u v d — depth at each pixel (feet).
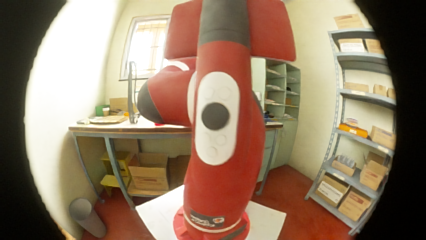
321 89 3.330
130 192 2.237
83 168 1.643
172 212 0.836
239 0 0.343
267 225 0.663
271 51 0.492
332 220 1.054
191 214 0.501
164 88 0.688
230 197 0.460
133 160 2.654
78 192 1.167
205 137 0.434
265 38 0.479
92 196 1.735
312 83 3.762
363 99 1.291
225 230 0.501
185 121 0.739
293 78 4.283
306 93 4.185
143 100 0.732
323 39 2.448
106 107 2.456
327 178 2.088
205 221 0.467
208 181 0.451
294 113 4.849
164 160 3.185
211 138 0.431
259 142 0.543
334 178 1.859
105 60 2.861
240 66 0.406
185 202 0.552
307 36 3.248
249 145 0.504
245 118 0.442
